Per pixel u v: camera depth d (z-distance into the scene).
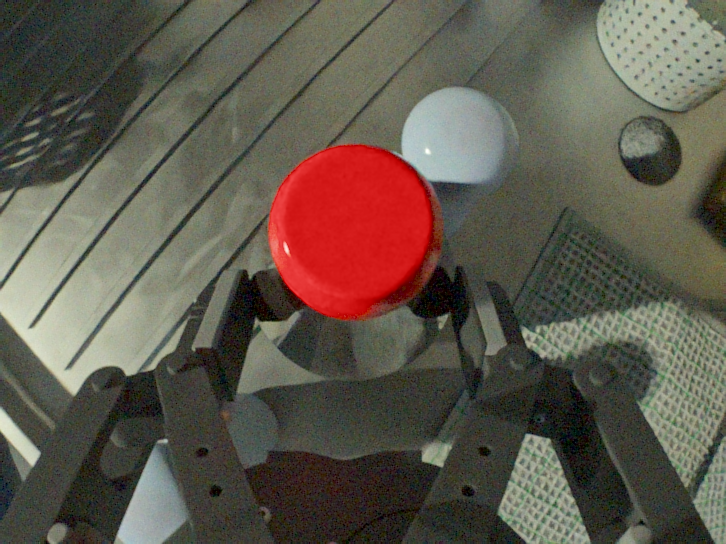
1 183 0.275
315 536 0.073
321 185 0.073
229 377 0.121
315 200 0.073
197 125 0.284
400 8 0.299
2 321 0.263
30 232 0.269
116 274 0.270
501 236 0.280
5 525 0.068
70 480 0.078
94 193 0.276
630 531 0.068
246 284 0.141
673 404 0.253
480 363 0.114
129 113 0.281
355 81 0.291
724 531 0.255
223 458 0.079
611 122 0.293
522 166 0.286
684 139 0.294
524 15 0.299
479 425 0.084
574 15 0.304
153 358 0.264
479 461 0.077
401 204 0.073
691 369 0.258
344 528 0.074
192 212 0.276
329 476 0.082
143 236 0.274
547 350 0.269
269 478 0.082
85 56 0.289
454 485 0.074
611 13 0.284
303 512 0.076
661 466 0.077
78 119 0.283
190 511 0.070
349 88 0.290
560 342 0.269
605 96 0.296
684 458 0.247
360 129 0.286
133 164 0.279
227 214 0.277
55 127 0.279
